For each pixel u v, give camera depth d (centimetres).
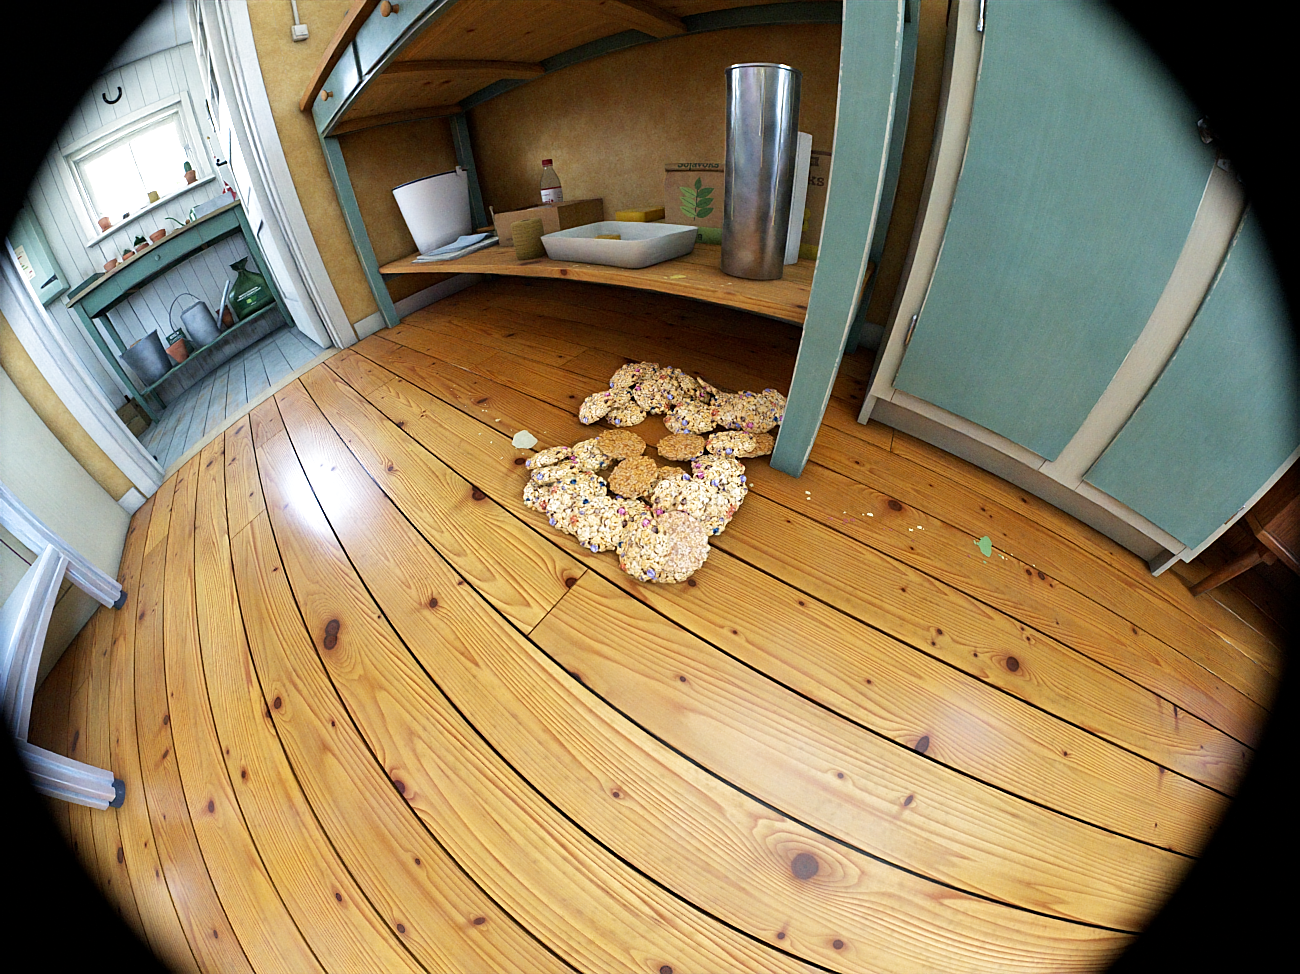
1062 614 30.4
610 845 23.1
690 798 25.8
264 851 16.8
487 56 52.0
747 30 44.1
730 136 34.8
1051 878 10.9
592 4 33.2
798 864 20.3
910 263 41.6
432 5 24.4
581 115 79.1
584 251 55.8
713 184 57.6
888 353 47.6
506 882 20.3
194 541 48.2
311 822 20.8
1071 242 20.7
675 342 84.0
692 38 50.5
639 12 37.2
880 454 54.3
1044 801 16.9
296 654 34.4
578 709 32.1
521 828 24.0
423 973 12.6
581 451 56.0
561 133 86.5
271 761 24.3
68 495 29.6
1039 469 39.2
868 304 69.0
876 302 73.5
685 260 56.4
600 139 82.7
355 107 55.5
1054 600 32.1
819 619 36.8
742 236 43.3
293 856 17.6
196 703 26.4
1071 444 33.5
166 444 84.8
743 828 23.4
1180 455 19.3
